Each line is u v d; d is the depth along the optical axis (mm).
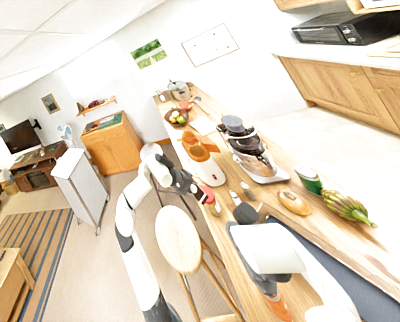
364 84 1096
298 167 627
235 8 1698
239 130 729
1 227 2459
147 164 654
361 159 1113
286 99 1693
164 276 1104
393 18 1043
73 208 1805
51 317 1221
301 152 1329
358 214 486
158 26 1994
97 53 2609
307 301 435
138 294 430
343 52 1164
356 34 1118
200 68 1920
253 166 716
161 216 998
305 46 1454
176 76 2032
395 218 853
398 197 905
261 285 343
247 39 1712
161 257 1200
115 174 2210
